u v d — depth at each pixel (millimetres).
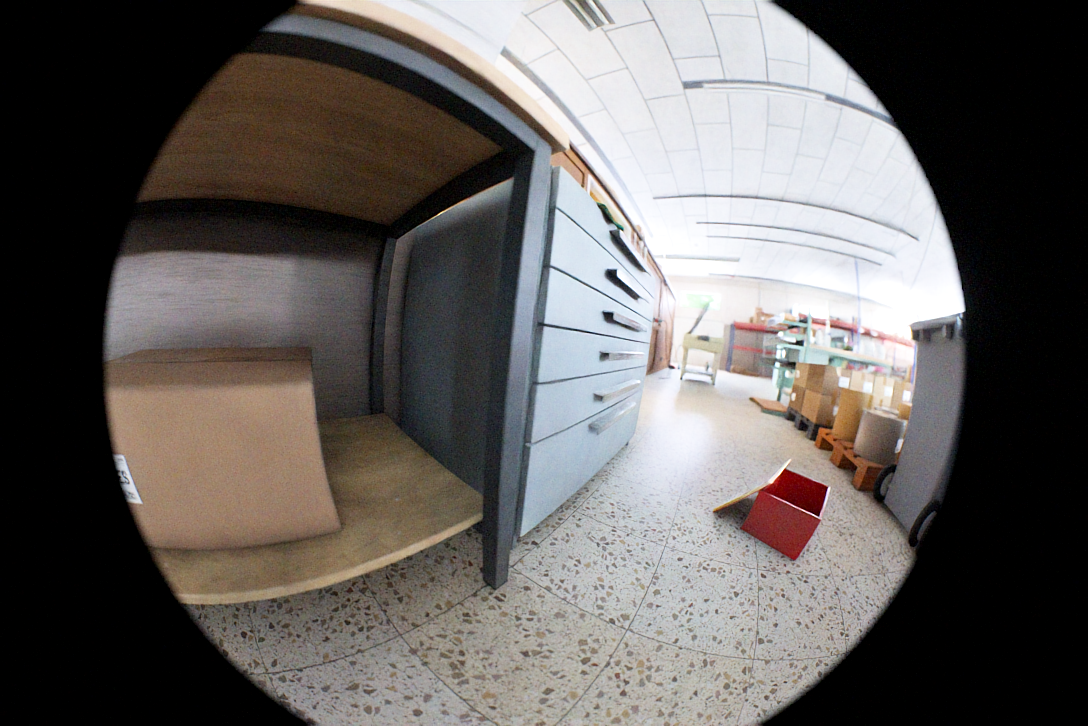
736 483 781
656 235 6492
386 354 811
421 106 208
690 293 9679
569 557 491
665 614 290
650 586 378
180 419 73
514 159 315
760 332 7709
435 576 381
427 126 255
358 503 318
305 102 115
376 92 157
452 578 387
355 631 180
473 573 413
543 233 431
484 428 540
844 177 1097
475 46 626
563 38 1166
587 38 1121
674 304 6554
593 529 601
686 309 9754
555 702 123
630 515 661
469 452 580
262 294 429
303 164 254
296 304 528
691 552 464
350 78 114
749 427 1526
